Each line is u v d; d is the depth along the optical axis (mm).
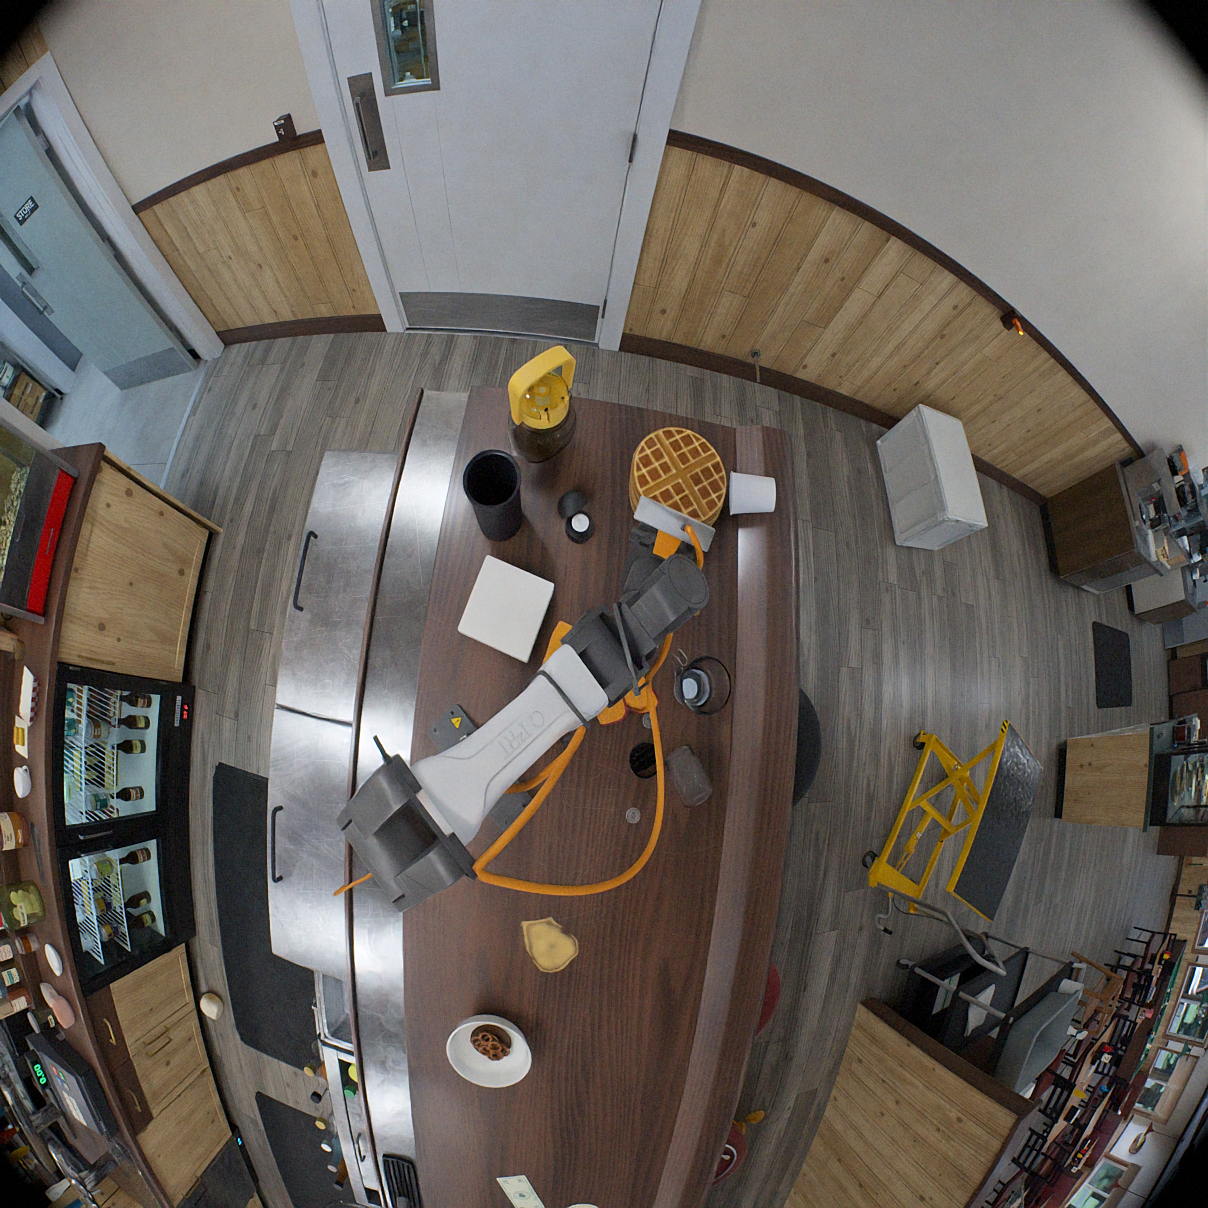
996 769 1287
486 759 320
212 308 1608
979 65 398
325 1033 770
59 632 729
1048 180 587
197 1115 741
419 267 1646
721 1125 559
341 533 926
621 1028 627
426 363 2000
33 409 1357
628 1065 609
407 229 1438
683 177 1199
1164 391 902
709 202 1282
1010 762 1301
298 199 1171
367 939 630
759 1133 1413
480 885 657
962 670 2057
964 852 1224
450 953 624
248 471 1785
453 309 1913
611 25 688
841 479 2161
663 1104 592
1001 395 1702
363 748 701
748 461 846
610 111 984
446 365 2009
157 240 1046
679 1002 648
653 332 1999
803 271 1483
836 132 876
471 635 692
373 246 1477
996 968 898
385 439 1899
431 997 600
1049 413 1626
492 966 629
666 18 640
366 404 1923
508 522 703
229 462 1779
